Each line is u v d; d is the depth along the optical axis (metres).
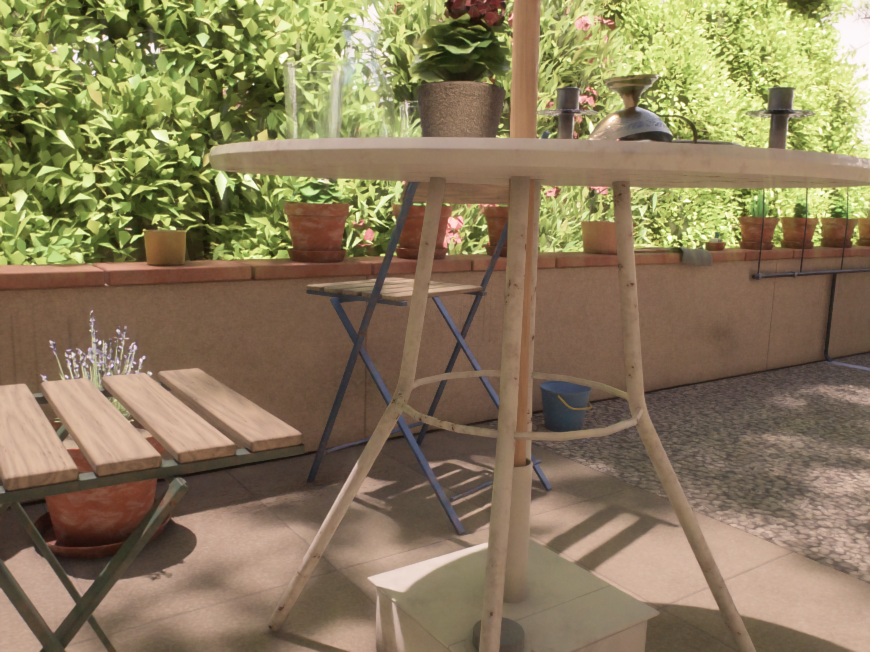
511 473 0.885
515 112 0.988
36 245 1.998
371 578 1.141
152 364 1.751
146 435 1.523
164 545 1.465
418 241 2.141
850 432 2.329
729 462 2.027
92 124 2.114
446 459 1.990
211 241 2.529
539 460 1.799
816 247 3.406
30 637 1.155
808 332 3.321
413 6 2.514
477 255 2.370
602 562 1.445
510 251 0.889
